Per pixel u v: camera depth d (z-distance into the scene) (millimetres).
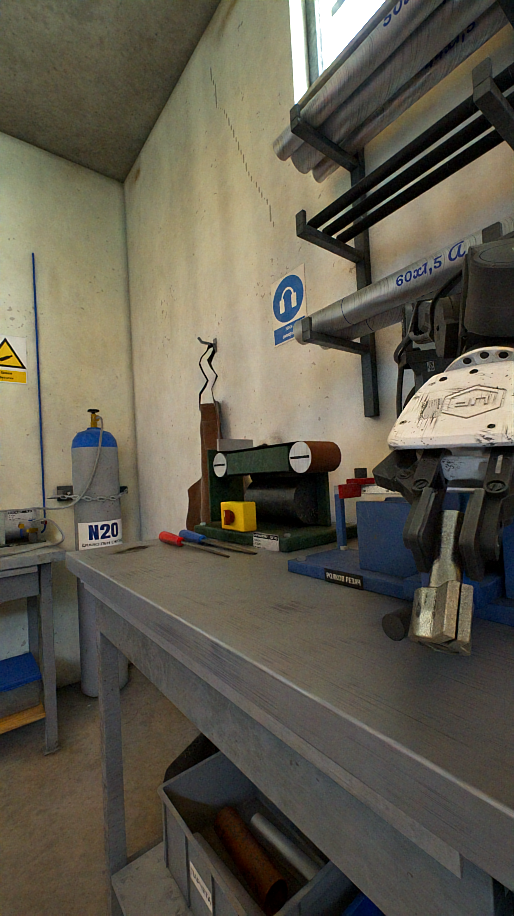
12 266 2001
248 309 1421
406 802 228
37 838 1178
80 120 1960
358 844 308
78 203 2217
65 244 2163
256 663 342
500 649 343
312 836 349
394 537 516
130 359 2357
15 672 1635
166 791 934
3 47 1621
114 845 905
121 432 2302
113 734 915
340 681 304
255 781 415
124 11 1519
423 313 557
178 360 1875
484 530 201
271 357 1326
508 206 754
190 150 1721
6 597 1482
